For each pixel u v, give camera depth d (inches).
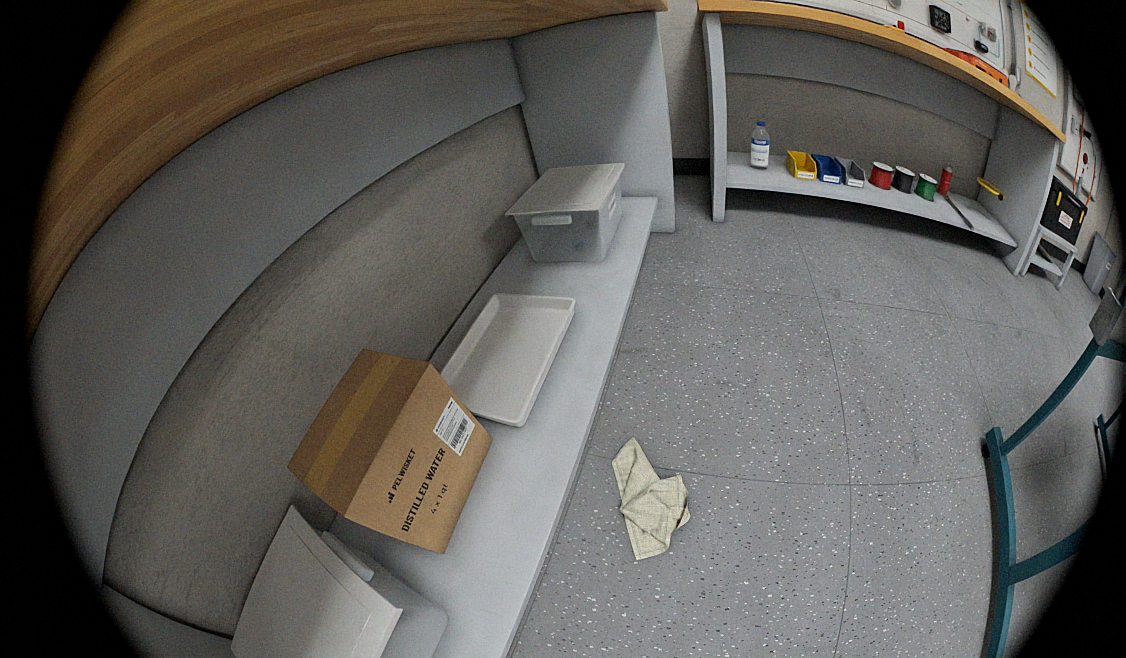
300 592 9.29
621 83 36.07
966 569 8.15
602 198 32.47
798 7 21.74
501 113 39.48
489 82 32.94
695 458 25.60
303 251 18.89
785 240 44.46
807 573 16.07
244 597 10.15
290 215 15.98
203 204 9.77
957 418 18.28
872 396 24.30
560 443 22.36
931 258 34.74
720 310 37.02
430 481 16.81
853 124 43.94
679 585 18.48
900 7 19.37
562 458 21.50
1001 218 26.86
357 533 18.61
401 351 29.69
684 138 61.83
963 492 13.28
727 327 34.99
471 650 12.51
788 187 43.93
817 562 16.37
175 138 5.56
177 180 7.58
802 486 21.16
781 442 24.45
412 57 21.80
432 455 17.10
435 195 31.48
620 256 37.10
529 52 35.55
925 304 29.33
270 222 14.64
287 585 9.44
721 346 33.35
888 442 20.60
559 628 17.50
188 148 7.61
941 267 32.79
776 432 25.23
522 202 35.49
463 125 30.72
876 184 41.41
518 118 43.53
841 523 17.74
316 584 9.81
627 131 40.97
